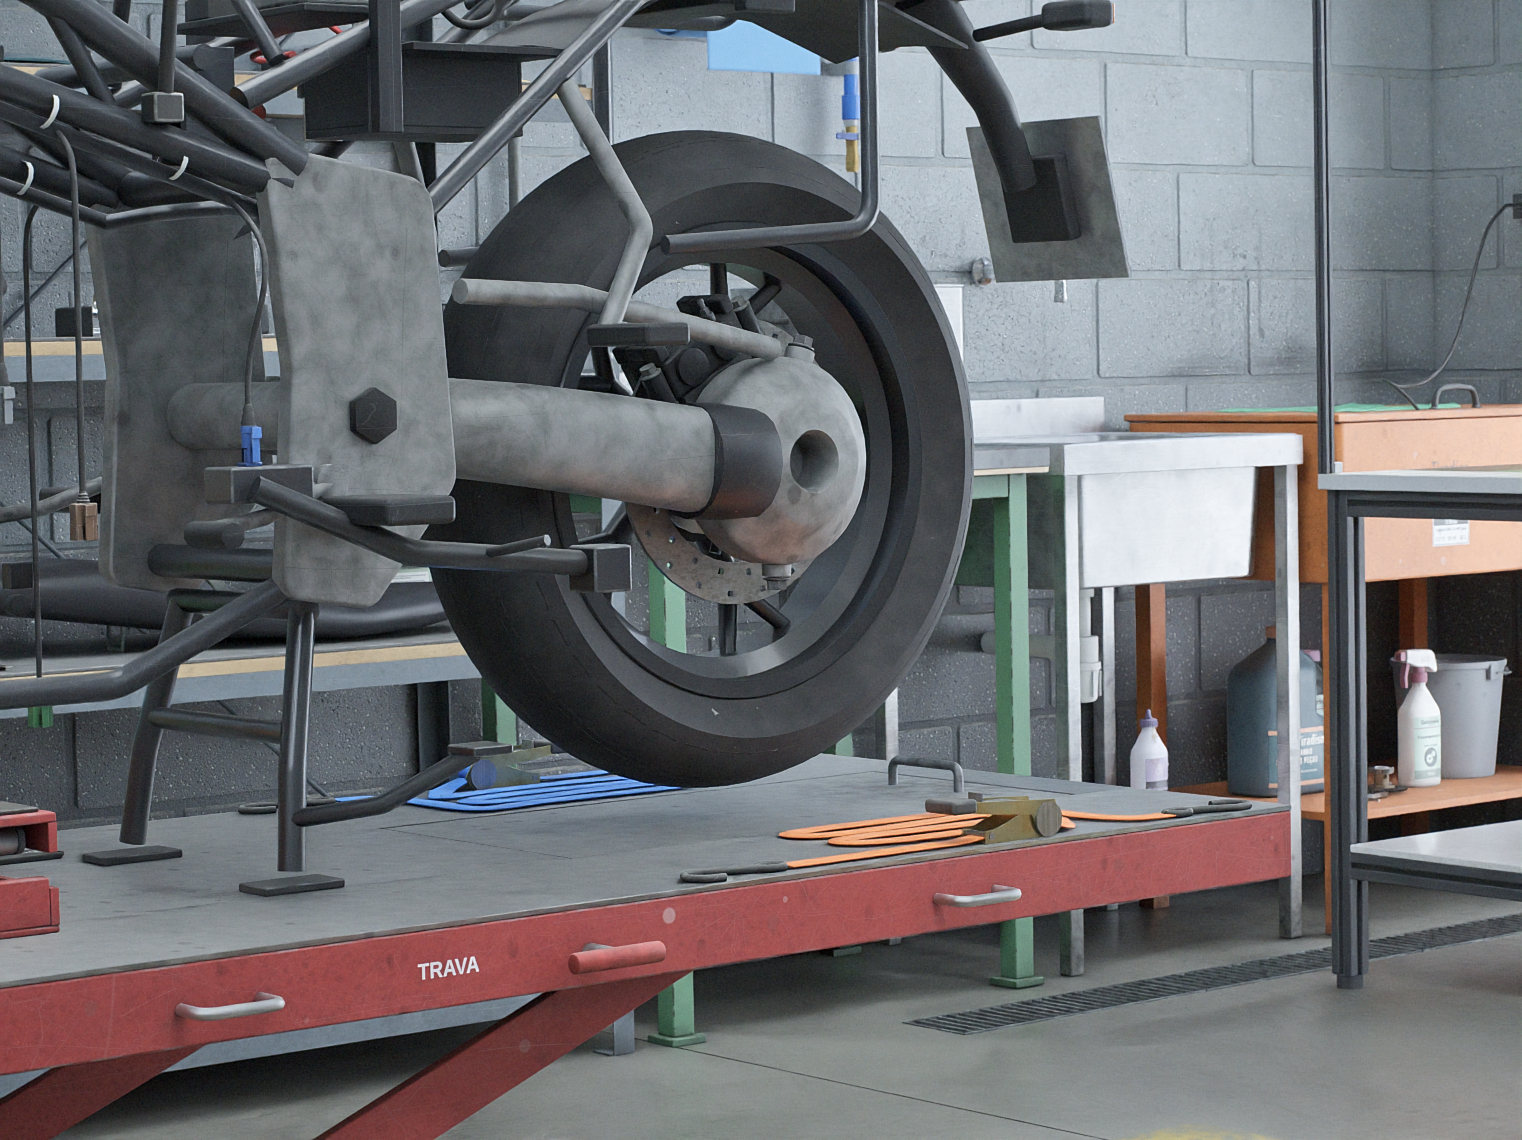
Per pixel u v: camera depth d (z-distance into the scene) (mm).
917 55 6428
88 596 4975
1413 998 5769
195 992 2757
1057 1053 5385
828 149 6304
